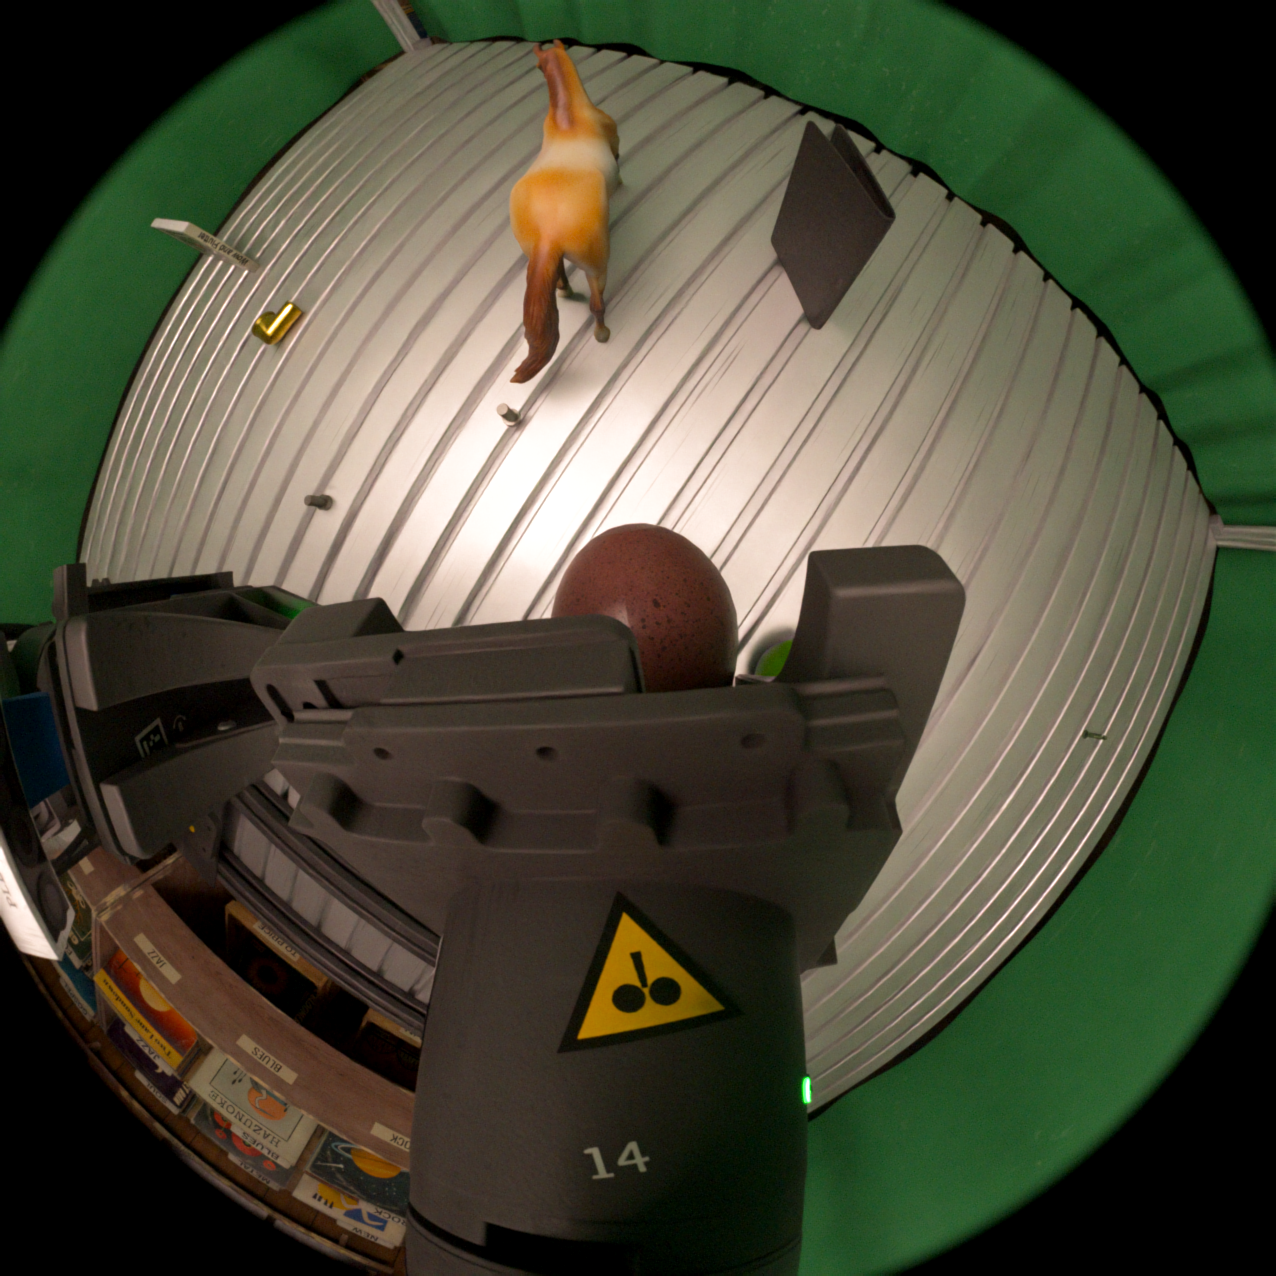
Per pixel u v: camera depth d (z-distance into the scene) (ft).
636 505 1.039
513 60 0.852
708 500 1.029
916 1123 0.883
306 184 0.946
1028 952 1.095
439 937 1.162
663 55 0.808
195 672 0.307
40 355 0.468
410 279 1.005
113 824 0.209
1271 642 0.532
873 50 0.470
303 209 0.963
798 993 0.181
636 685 0.204
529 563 1.067
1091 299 0.816
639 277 0.973
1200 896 0.512
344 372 1.044
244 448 1.073
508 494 1.051
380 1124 1.860
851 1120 1.107
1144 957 0.599
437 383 1.028
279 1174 1.182
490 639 0.193
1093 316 1.154
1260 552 0.620
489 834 0.179
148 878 2.323
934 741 1.062
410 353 1.021
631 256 0.964
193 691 0.371
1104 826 1.060
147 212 0.553
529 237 0.631
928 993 1.167
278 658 0.206
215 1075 1.526
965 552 1.004
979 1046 0.971
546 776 0.172
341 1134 1.567
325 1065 2.100
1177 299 0.458
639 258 0.966
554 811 0.187
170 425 1.078
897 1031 1.192
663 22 0.625
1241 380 0.381
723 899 0.186
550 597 1.113
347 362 1.032
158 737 0.304
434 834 0.172
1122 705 1.011
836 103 0.784
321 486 1.087
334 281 1.003
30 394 0.511
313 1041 2.241
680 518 1.039
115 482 1.120
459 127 0.910
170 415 1.089
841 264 0.700
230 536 1.120
